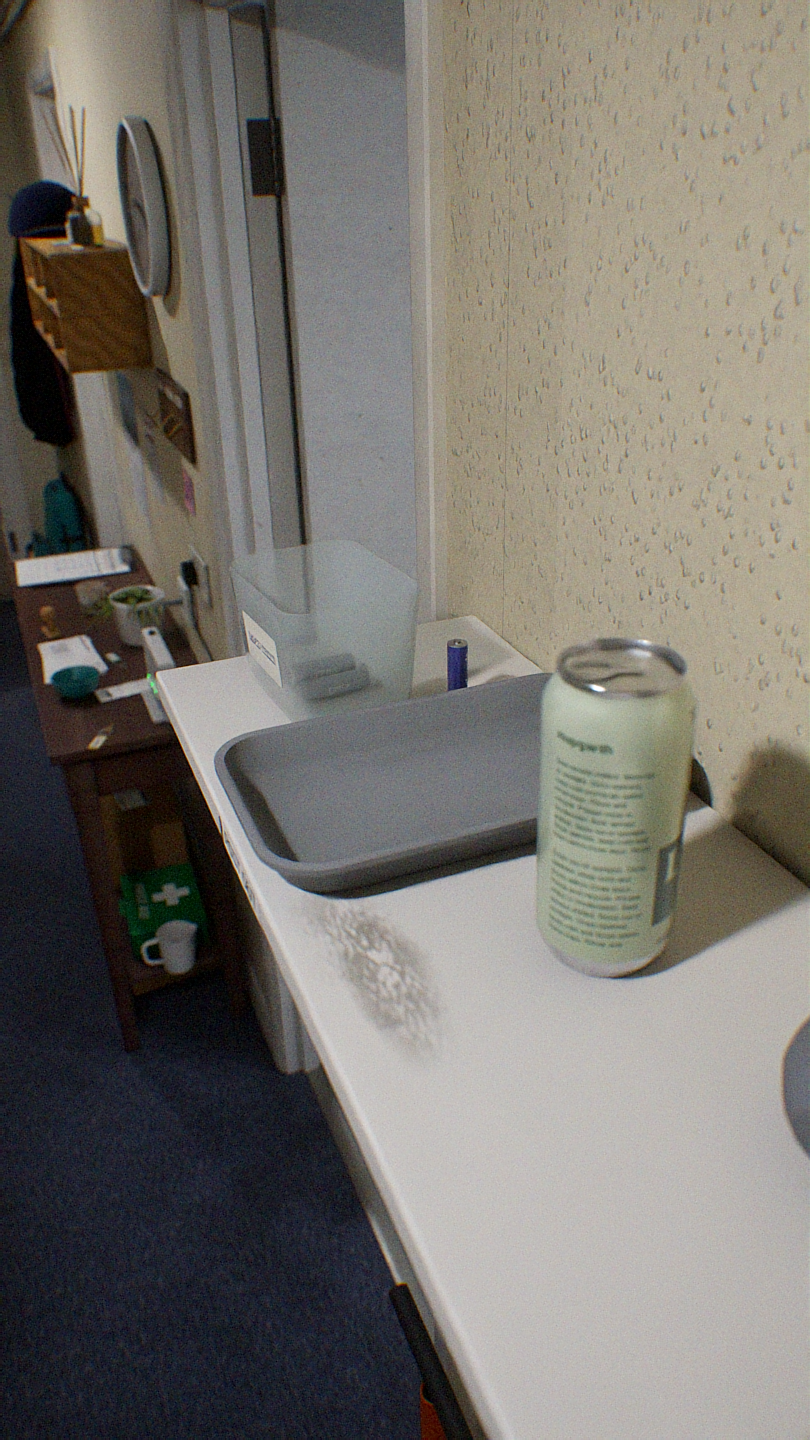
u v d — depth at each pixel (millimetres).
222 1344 1837
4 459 4715
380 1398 1751
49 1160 2186
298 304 1637
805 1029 414
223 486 1777
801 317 493
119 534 4048
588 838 463
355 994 498
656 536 636
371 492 1807
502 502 819
